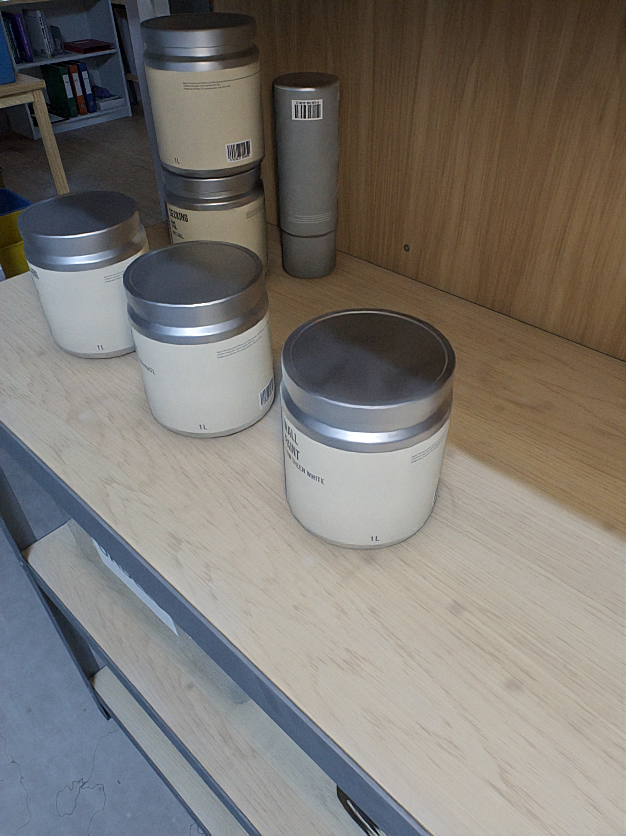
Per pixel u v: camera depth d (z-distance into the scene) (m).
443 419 0.357
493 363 0.567
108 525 0.428
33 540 0.916
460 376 0.553
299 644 0.357
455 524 0.423
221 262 0.460
